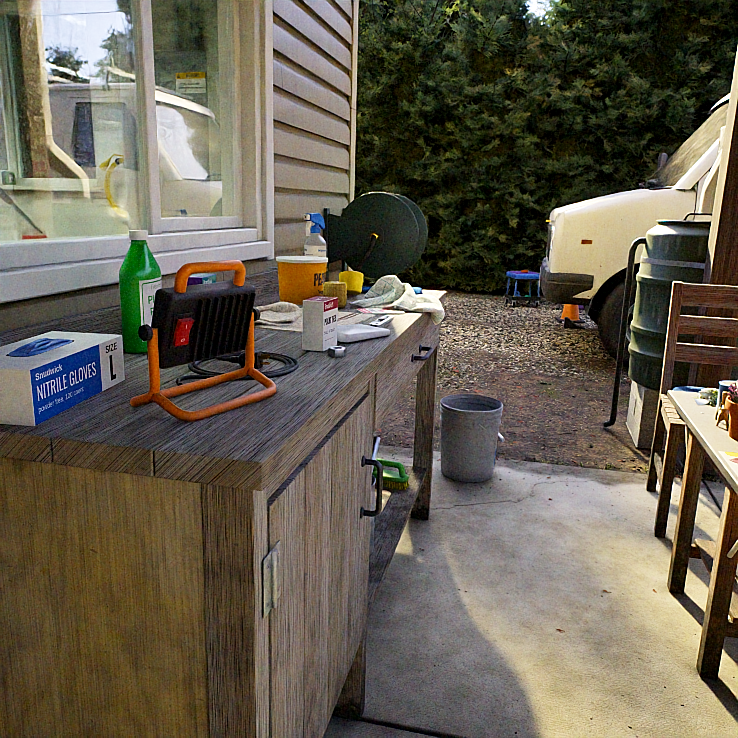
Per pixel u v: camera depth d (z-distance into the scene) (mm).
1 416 858
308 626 1041
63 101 10440
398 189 9348
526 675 1697
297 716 1023
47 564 882
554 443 3404
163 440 819
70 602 887
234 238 2058
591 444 3397
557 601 2021
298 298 1943
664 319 3182
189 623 848
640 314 3324
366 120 9252
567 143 8754
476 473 2869
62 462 824
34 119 10053
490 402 2999
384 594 2033
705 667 1698
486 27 8467
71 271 1285
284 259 1922
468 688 1645
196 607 839
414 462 2481
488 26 8578
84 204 3460
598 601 2027
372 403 1377
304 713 1060
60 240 1332
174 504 812
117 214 3428
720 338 2902
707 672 1700
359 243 2872
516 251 9032
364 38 9610
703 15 8114
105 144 3356
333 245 2901
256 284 2066
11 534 885
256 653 831
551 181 8955
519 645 1812
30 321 1225
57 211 3507
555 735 1506
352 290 2114
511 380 4644
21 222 3574
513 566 2212
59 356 911
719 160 2973
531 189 9037
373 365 1286
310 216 2187
